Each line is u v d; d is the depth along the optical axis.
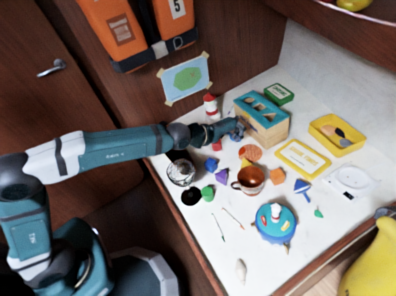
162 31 0.769
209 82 1.061
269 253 0.629
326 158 0.776
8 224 0.525
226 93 1.141
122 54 0.732
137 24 0.713
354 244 0.653
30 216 0.536
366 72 0.769
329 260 0.599
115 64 0.749
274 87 1.045
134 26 0.707
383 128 0.749
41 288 0.684
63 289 0.702
